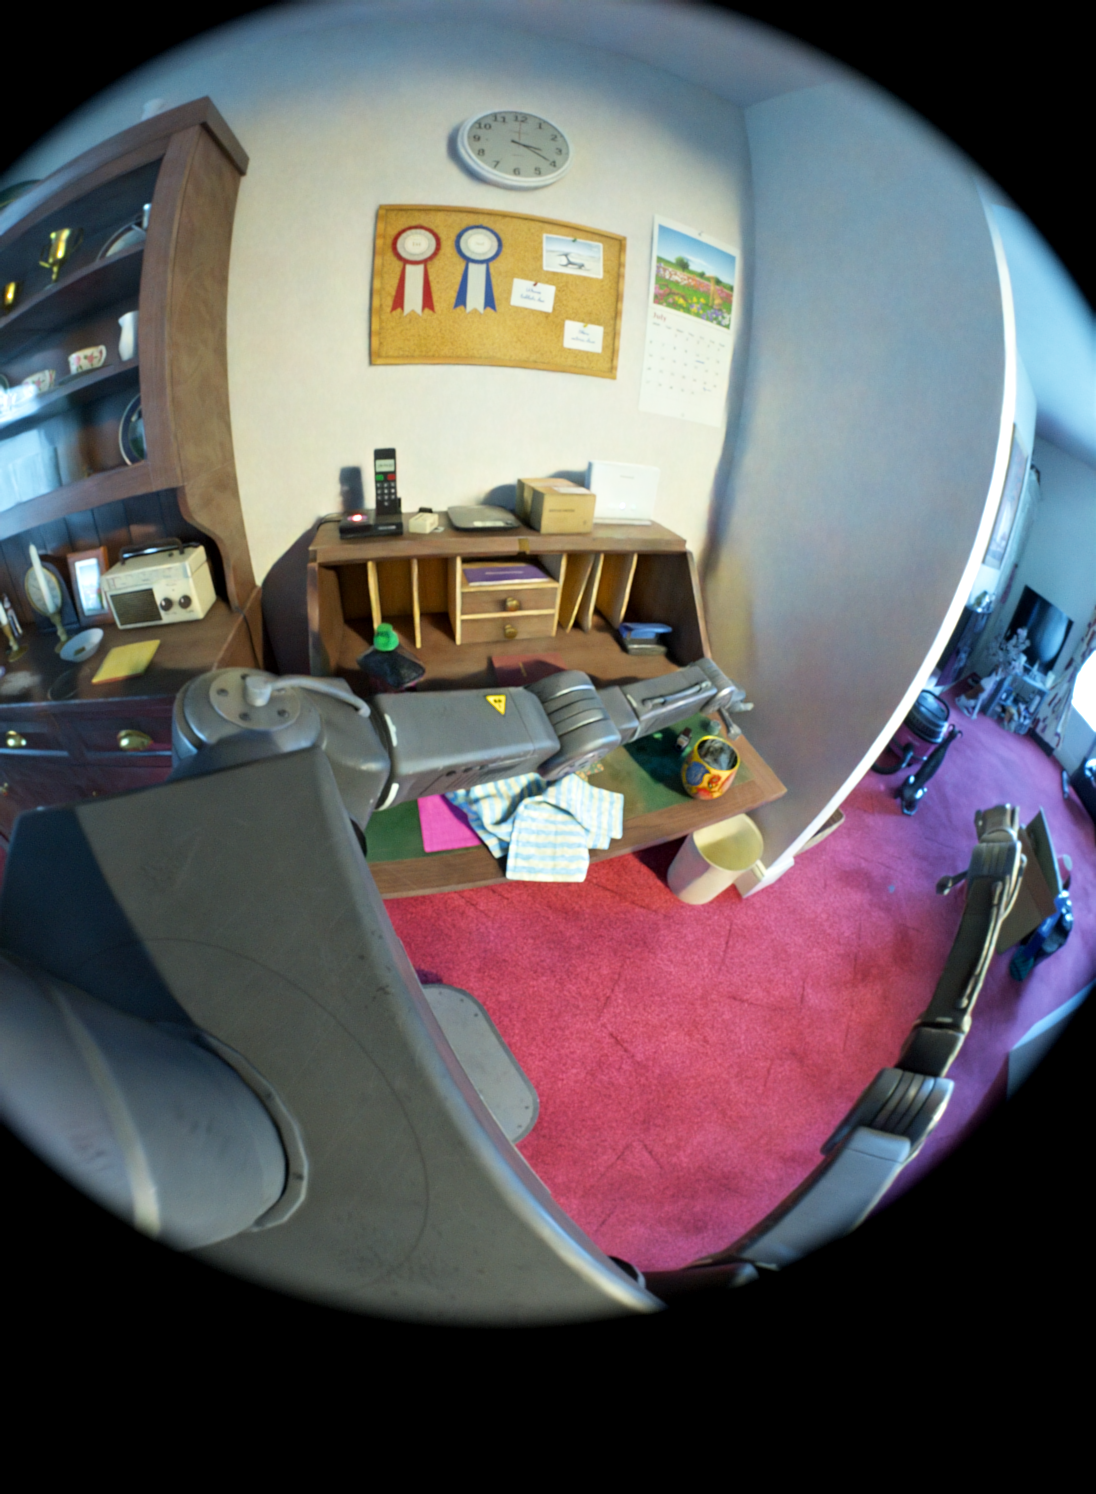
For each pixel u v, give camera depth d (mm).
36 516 457
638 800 635
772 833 1030
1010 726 1622
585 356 851
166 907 87
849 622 777
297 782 138
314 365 745
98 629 709
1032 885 433
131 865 95
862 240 360
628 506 964
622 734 453
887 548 642
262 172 398
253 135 303
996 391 253
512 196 580
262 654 993
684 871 1086
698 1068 644
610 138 467
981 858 184
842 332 571
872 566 691
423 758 276
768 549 1021
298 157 398
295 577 1022
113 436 636
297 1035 67
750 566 1103
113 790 711
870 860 1122
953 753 1549
